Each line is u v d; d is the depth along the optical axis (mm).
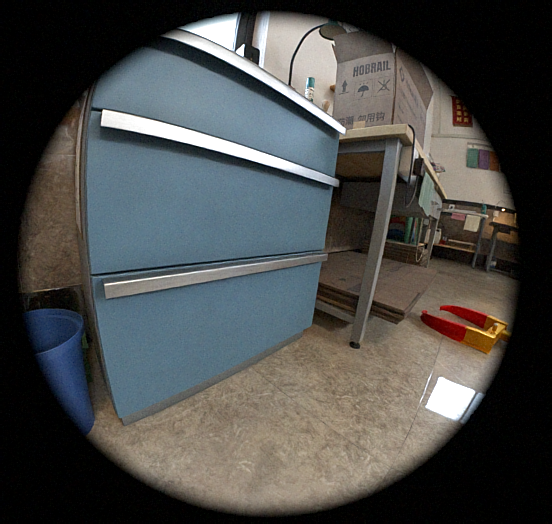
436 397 589
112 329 352
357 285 966
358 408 555
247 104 433
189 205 403
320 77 1220
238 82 404
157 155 341
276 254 633
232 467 384
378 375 690
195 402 531
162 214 372
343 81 812
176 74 322
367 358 780
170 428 449
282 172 552
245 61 372
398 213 1601
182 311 444
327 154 670
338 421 512
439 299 1499
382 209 716
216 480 353
